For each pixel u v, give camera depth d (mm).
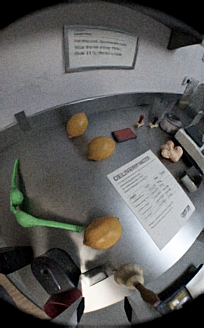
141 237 255
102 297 153
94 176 344
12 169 336
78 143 407
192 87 653
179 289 419
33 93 299
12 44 120
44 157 369
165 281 623
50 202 294
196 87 674
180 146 406
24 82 249
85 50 242
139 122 460
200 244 811
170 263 202
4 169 333
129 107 562
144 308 418
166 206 300
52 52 210
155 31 200
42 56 207
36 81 270
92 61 289
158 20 132
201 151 327
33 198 294
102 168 360
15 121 342
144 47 281
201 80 596
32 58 196
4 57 140
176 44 233
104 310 450
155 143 433
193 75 513
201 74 518
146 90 526
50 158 368
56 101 376
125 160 380
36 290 142
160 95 580
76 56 252
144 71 404
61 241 241
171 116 454
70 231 258
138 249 237
